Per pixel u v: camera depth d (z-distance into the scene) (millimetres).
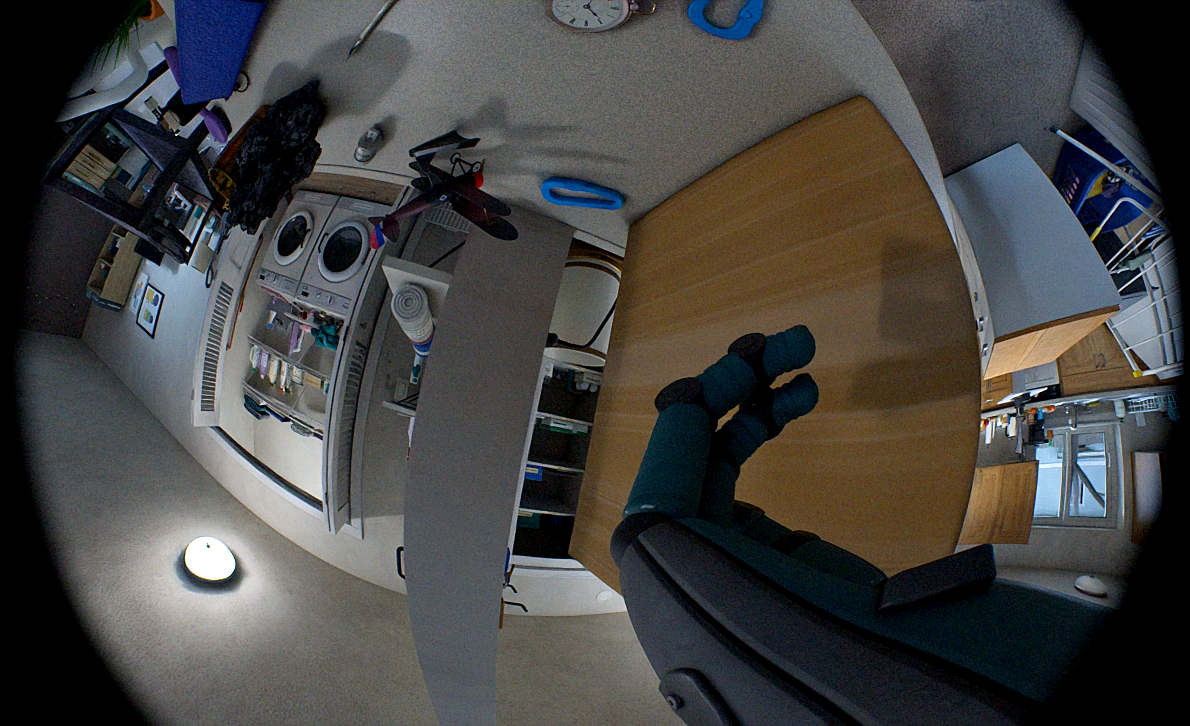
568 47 138
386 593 1100
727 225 207
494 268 325
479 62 147
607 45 133
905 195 77
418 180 283
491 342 315
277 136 87
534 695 643
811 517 102
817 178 137
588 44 134
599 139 230
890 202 89
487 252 324
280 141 97
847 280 117
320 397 1981
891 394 85
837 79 87
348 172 262
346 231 1646
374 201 1773
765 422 86
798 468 119
